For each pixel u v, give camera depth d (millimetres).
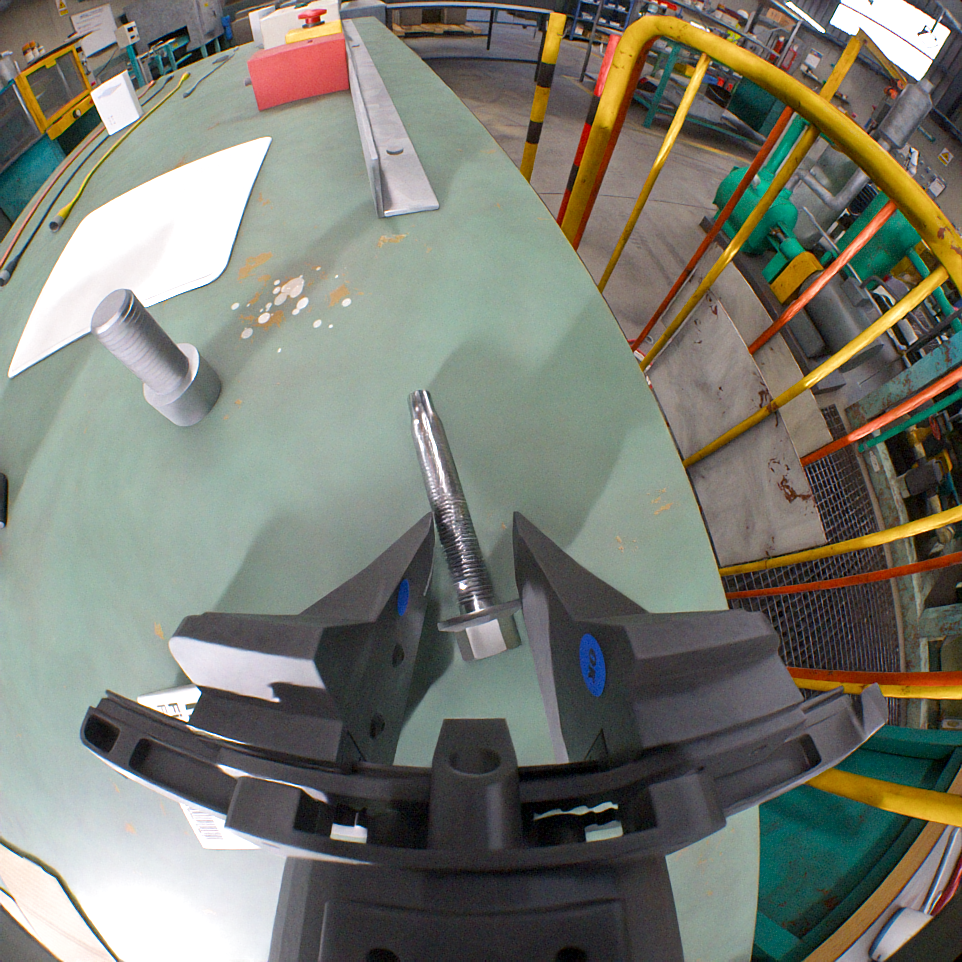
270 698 51
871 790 169
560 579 85
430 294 167
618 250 519
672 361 501
